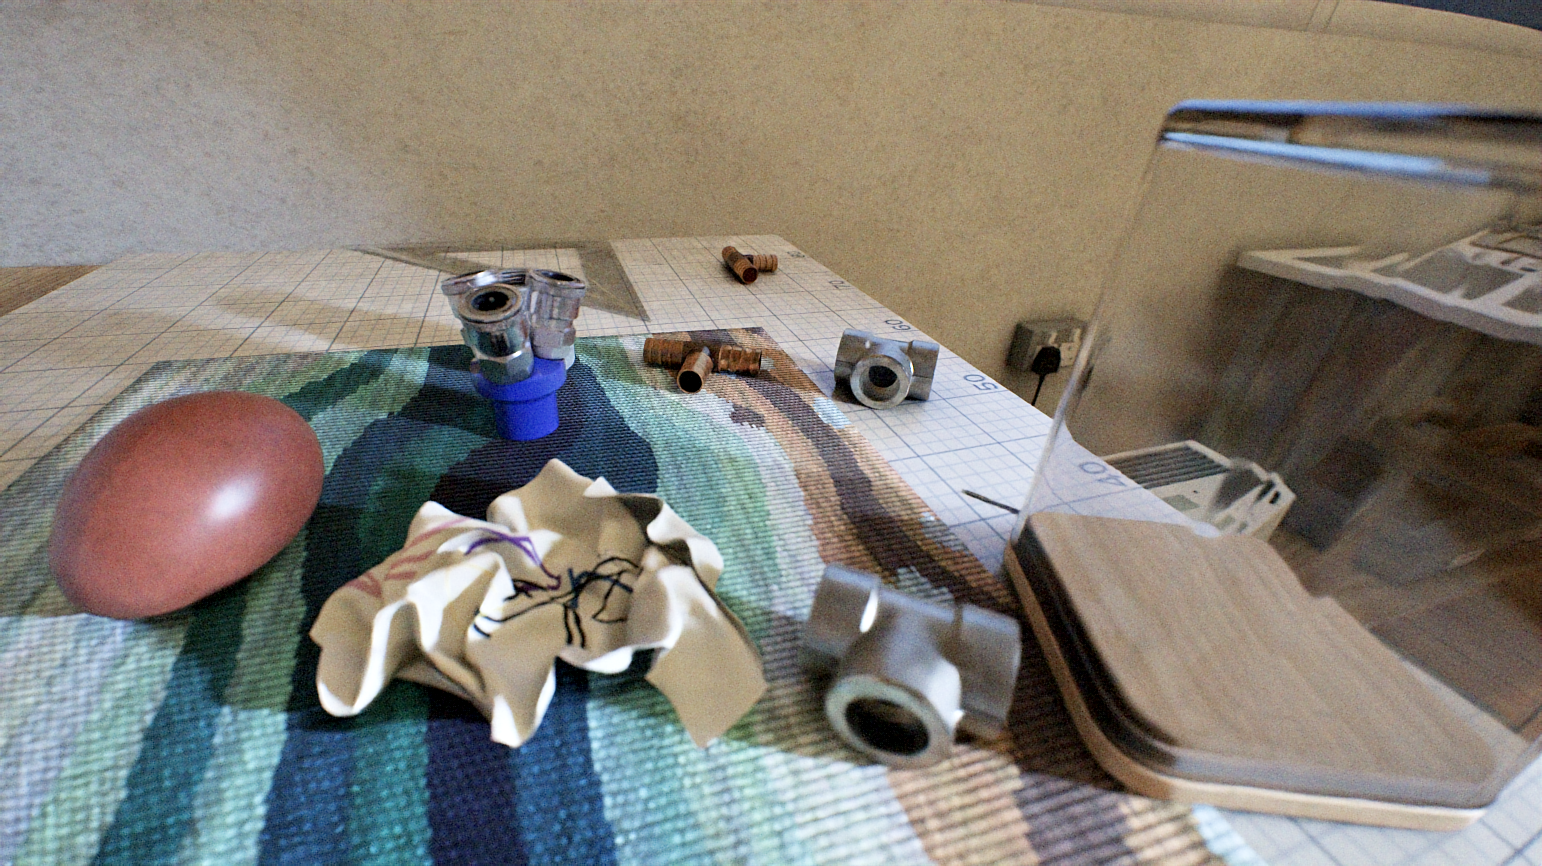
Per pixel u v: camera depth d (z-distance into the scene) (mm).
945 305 1041
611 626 193
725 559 224
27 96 559
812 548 232
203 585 178
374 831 139
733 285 518
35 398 300
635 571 201
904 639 155
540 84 686
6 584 196
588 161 743
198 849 135
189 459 174
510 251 575
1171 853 145
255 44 592
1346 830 154
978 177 939
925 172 904
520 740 147
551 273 278
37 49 547
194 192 631
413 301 446
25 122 567
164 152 609
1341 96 1111
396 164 677
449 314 427
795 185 847
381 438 281
